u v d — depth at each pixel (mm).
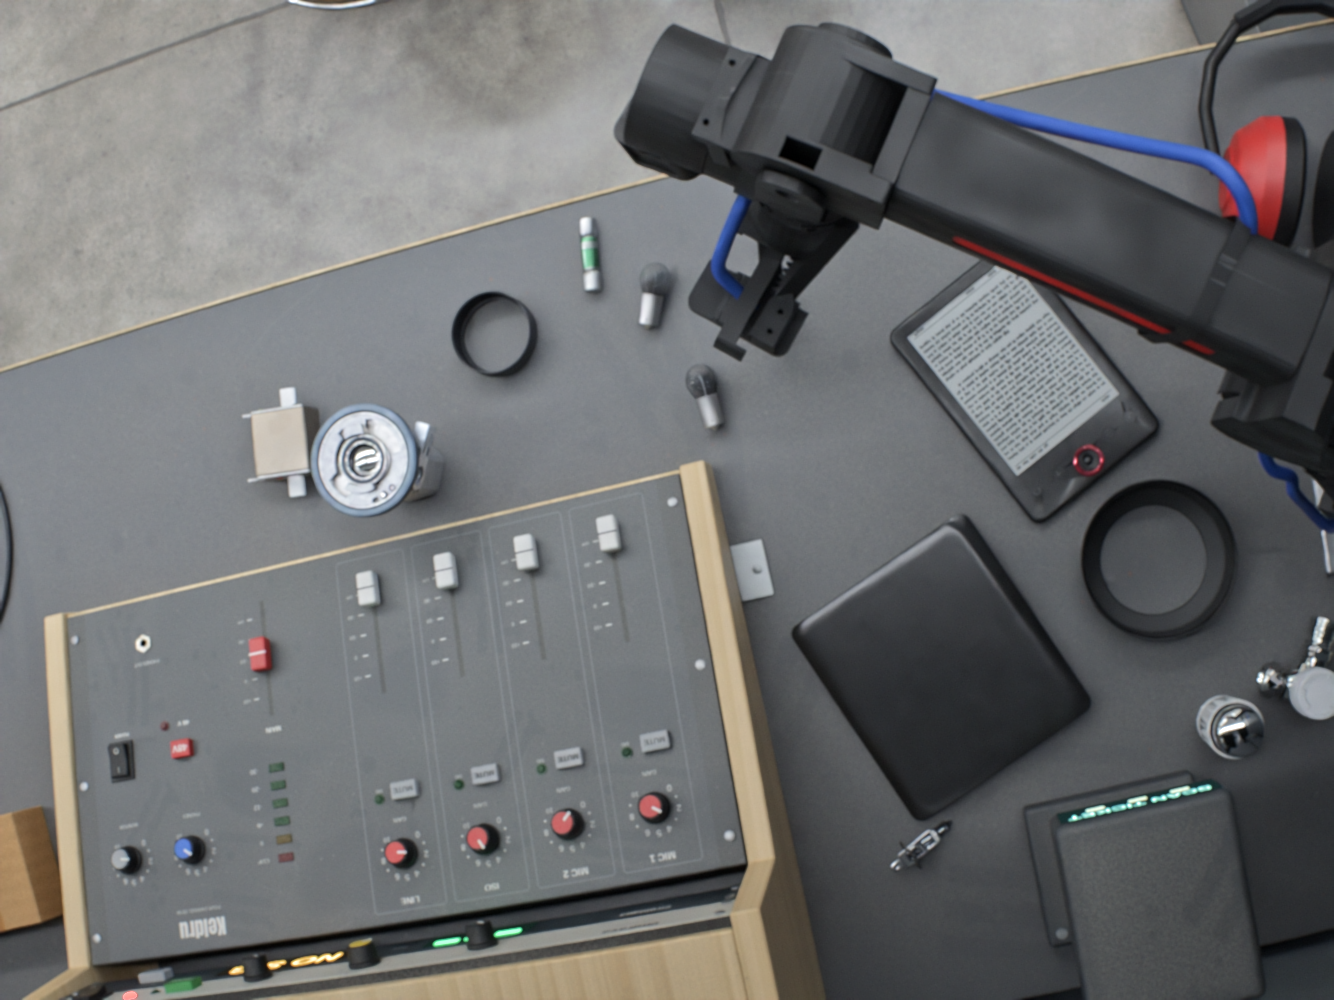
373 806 1031
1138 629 1009
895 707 1028
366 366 1124
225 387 1145
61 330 2018
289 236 1958
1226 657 1003
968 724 1019
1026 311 1030
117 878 1061
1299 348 592
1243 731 920
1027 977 1019
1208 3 1629
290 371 1135
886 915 1039
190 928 1037
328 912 1017
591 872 984
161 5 2011
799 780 1054
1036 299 1029
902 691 1028
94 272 2011
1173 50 1758
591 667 1023
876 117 613
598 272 1085
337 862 1026
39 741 1166
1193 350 629
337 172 1949
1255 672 999
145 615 1114
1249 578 1003
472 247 1112
